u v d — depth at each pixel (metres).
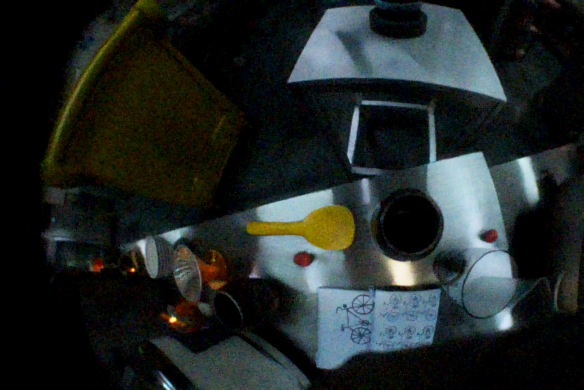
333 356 0.234
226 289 0.194
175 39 0.738
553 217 0.270
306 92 0.397
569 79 0.549
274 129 1.335
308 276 0.286
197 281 0.266
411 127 1.170
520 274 0.360
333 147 0.725
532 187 0.407
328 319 0.255
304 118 1.310
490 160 1.038
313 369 0.240
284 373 0.184
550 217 0.282
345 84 0.363
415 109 1.055
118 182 0.371
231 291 0.194
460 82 0.300
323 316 0.256
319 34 0.399
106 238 1.535
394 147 1.156
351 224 0.285
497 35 0.863
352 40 0.370
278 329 0.269
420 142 1.138
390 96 1.247
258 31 1.936
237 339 0.200
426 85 0.320
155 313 0.226
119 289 0.165
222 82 1.498
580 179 0.214
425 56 0.327
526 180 0.416
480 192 0.272
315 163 1.212
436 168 0.293
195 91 0.698
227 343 0.178
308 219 0.300
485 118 0.369
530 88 1.092
